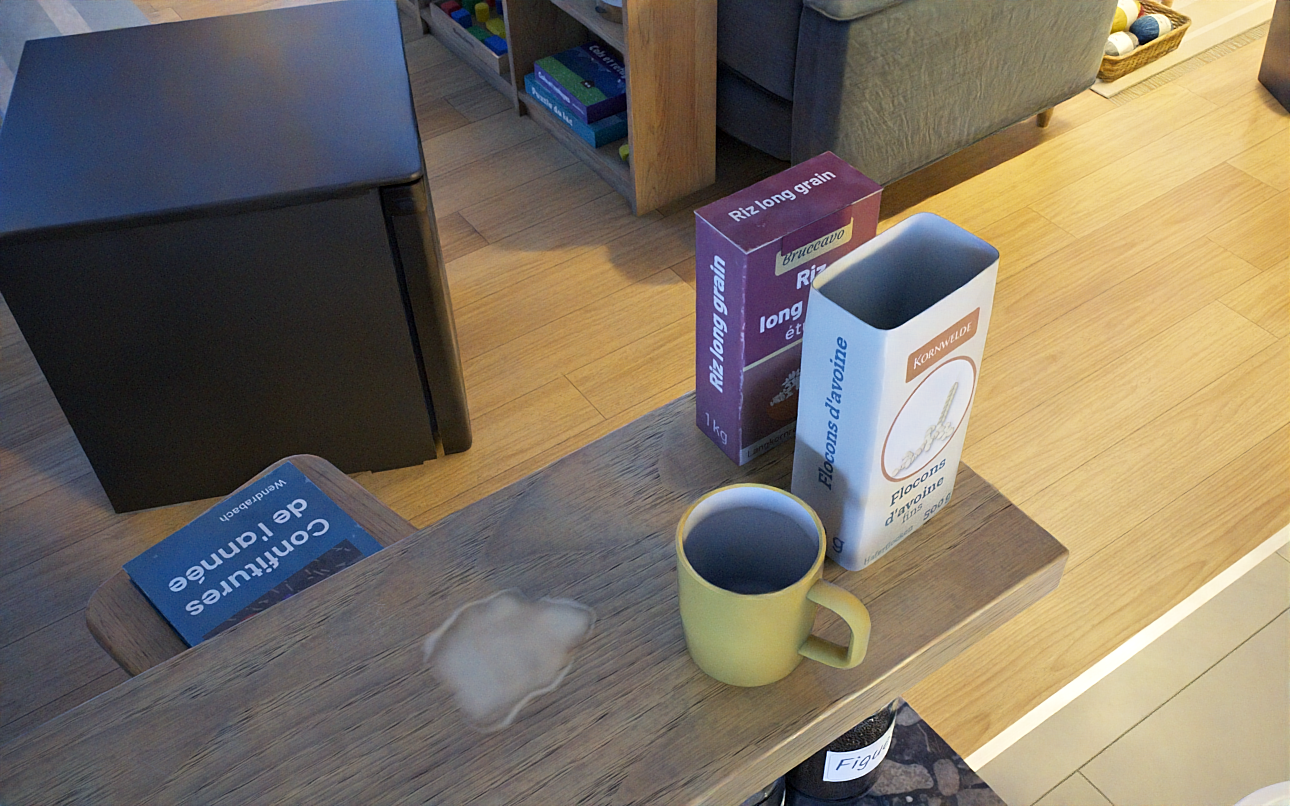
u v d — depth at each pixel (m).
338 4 2.360
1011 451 2.420
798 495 0.779
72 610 2.222
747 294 0.736
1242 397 2.503
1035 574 0.777
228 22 2.324
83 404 2.151
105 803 0.687
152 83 2.179
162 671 0.745
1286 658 2.079
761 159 3.132
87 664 2.142
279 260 2.027
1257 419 2.460
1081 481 2.362
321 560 1.263
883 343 0.643
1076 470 2.381
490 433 2.496
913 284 0.745
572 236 2.936
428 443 2.390
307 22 2.315
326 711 0.723
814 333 0.680
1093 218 2.924
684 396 0.894
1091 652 2.098
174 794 0.689
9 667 2.142
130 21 3.722
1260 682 2.048
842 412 0.696
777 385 0.810
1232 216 2.913
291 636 0.760
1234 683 2.049
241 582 1.247
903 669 0.739
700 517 0.713
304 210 1.971
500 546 0.804
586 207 3.014
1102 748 1.974
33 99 2.154
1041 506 2.322
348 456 2.370
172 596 1.237
